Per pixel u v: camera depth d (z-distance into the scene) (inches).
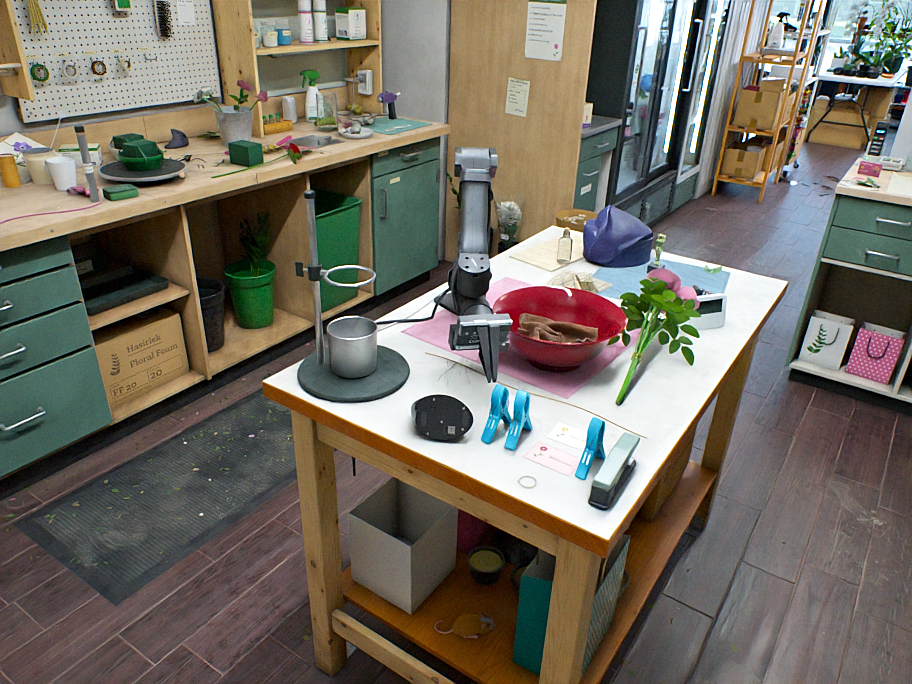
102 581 80.18
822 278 128.06
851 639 77.30
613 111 156.44
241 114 115.72
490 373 49.91
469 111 152.72
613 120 154.00
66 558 83.05
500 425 50.63
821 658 74.98
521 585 57.34
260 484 96.05
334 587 65.72
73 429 94.55
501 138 150.83
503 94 146.57
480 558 70.46
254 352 119.66
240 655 72.56
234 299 124.10
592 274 75.68
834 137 312.37
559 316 62.12
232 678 70.20
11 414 86.86
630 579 70.80
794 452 107.67
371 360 54.59
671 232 198.20
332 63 146.79
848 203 109.41
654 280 58.61
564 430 50.34
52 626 74.82
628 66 150.96
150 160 96.70
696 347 62.51
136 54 110.82
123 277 107.48
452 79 152.05
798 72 246.56
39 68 98.26
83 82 105.37
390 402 52.73
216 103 118.37
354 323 56.22
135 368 103.84
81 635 73.94
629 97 157.46
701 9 182.93
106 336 100.14
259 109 123.03
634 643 75.73
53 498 92.37
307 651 73.29
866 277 132.09
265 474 97.95
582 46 133.41
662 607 80.20
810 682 72.35
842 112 307.00
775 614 79.95
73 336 90.61
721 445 85.27
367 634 64.61
